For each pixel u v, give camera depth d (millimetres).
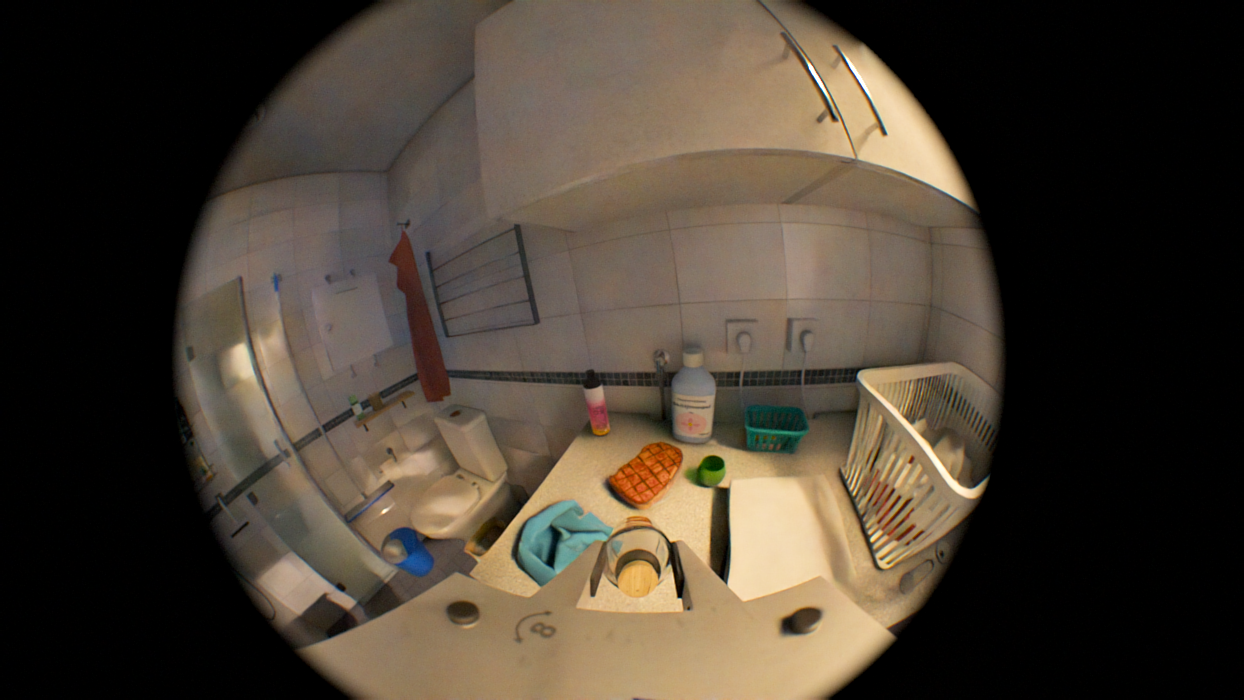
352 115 300
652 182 310
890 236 228
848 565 113
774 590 154
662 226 536
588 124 234
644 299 632
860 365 398
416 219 892
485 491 1086
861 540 145
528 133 268
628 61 161
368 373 982
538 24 136
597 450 634
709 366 621
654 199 404
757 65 93
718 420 665
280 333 486
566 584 58
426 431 1314
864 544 133
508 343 904
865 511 173
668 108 187
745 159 201
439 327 1082
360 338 853
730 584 197
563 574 65
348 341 790
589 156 257
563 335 784
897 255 232
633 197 383
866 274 318
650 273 598
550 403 929
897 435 138
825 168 155
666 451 514
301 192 409
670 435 630
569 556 306
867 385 229
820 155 132
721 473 453
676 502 417
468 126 594
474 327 958
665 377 646
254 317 328
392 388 1122
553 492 509
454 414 1122
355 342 827
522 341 868
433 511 891
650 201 416
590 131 239
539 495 503
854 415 417
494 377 1020
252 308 311
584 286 689
